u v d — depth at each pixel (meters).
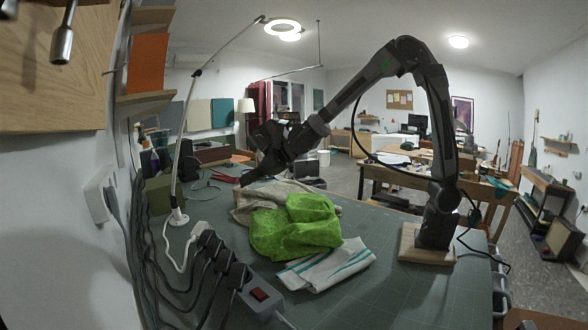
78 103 0.086
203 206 0.561
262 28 2.586
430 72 0.232
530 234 0.737
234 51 3.321
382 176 1.619
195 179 0.813
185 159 0.761
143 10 0.268
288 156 0.416
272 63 4.123
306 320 0.203
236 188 0.607
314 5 1.884
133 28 0.322
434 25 1.707
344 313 0.211
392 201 1.882
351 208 0.560
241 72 3.583
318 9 1.997
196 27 2.034
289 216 0.482
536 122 1.084
